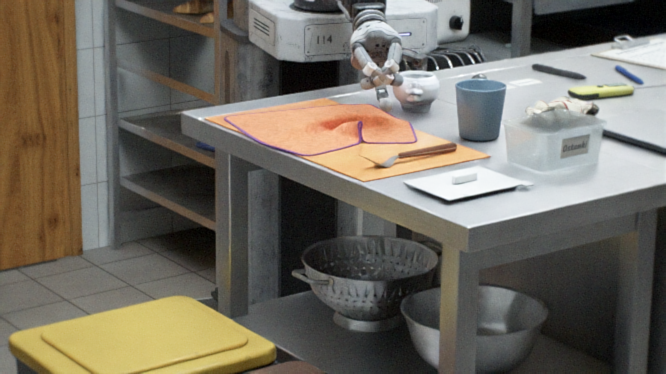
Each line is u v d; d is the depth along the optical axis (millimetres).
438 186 2594
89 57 4911
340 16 3451
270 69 3682
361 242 3133
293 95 3161
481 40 5441
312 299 3144
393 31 2912
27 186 4858
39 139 4845
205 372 2749
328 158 2755
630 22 5743
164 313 2946
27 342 2835
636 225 2709
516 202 2552
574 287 2933
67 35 4822
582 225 2577
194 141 4801
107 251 5057
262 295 3825
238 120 2965
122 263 4959
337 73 3737
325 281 2929
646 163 2759
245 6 3678
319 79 3727
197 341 2827
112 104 4939
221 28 3760
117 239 5060
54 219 4936
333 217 3831
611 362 2889
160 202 4842
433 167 2714
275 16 3458
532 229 2515
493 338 2704
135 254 5035
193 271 4903
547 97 3170
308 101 3108
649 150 2833
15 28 4718
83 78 4916
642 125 2924
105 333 2856
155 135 4803
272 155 2819
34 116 4818
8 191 4826
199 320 2917
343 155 2772
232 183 2976
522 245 2572
